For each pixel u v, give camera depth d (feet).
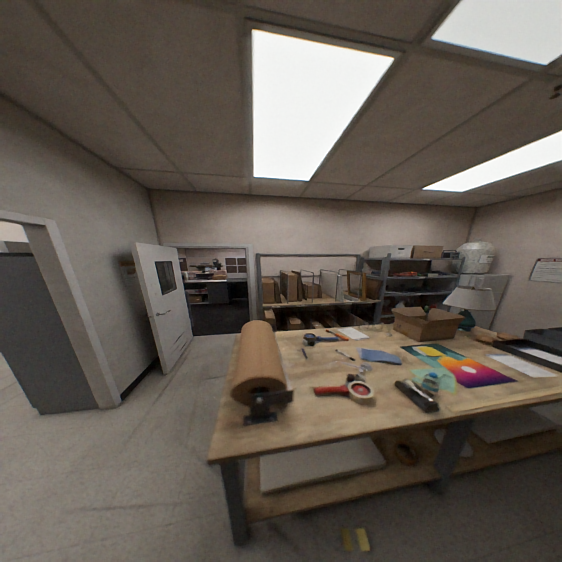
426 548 2.387
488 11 1.860
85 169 4.166
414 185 6.353
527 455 3.081
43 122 3.359
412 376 2.951
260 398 2.047
